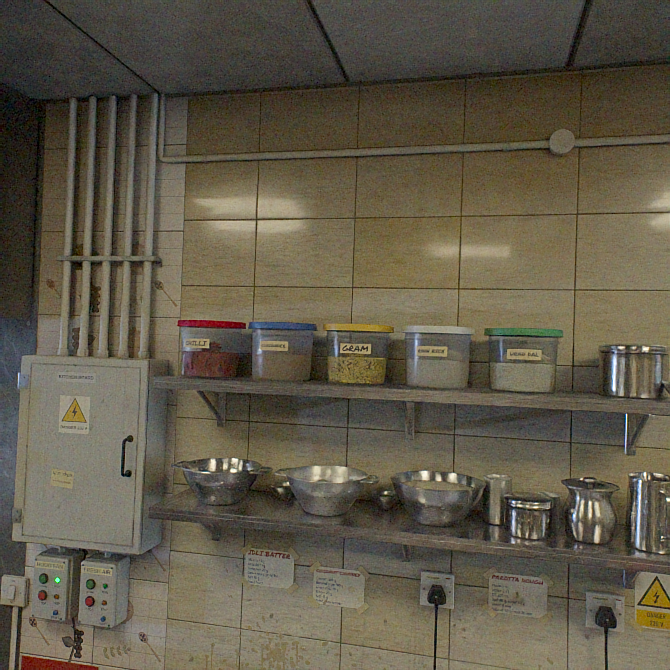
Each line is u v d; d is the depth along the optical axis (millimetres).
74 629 1994
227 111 1929
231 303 1907
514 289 1721
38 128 2076
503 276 1726
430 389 1524
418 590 1754
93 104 1990
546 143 1689
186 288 1943
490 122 1747
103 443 1846
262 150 1899
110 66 1777
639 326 1645
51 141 2067
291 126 1880
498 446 1716
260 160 1900
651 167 1650
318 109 1862
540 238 1708
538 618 1680
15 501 1907
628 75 1670
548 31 1507
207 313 1924
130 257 1937
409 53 1632
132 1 1439
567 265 1690
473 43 1569
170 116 1972
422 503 1516
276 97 1894
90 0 1445
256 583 1860
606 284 1666
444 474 1716
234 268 1909
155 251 1971
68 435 1873
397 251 1796
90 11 1492
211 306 1922
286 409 1857
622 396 1462
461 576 1728
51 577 1924
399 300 1790
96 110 2001
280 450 1858
